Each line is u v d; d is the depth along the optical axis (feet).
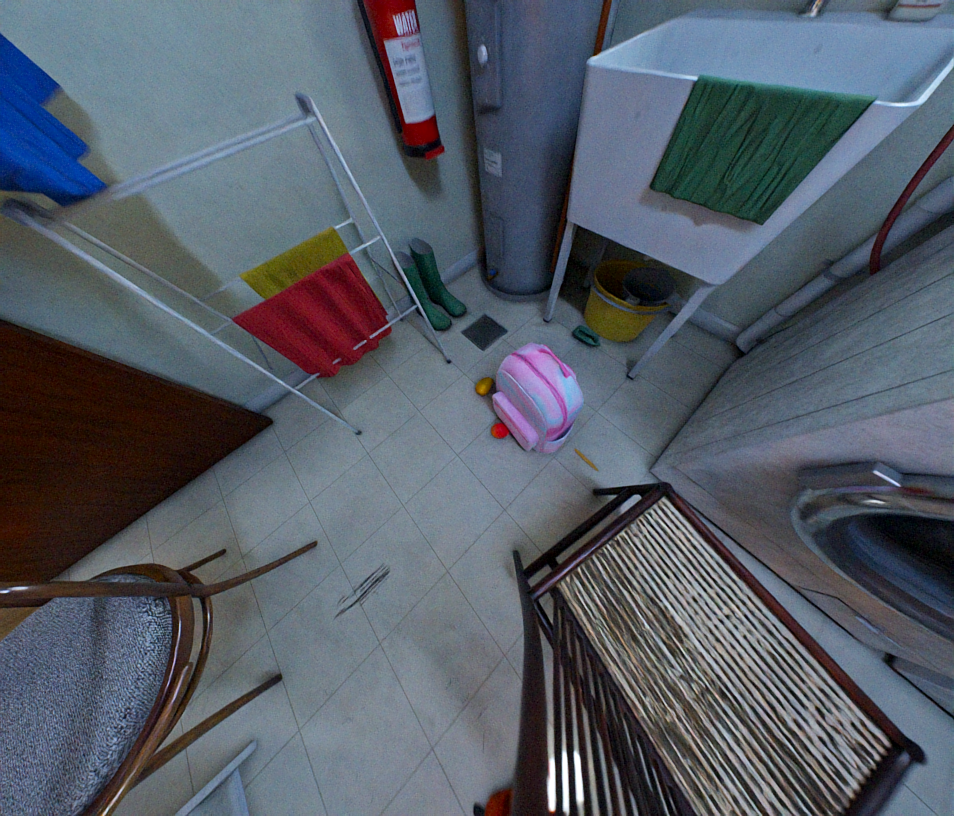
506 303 4.708
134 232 2.202
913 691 2.166
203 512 3.426
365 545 3.063
